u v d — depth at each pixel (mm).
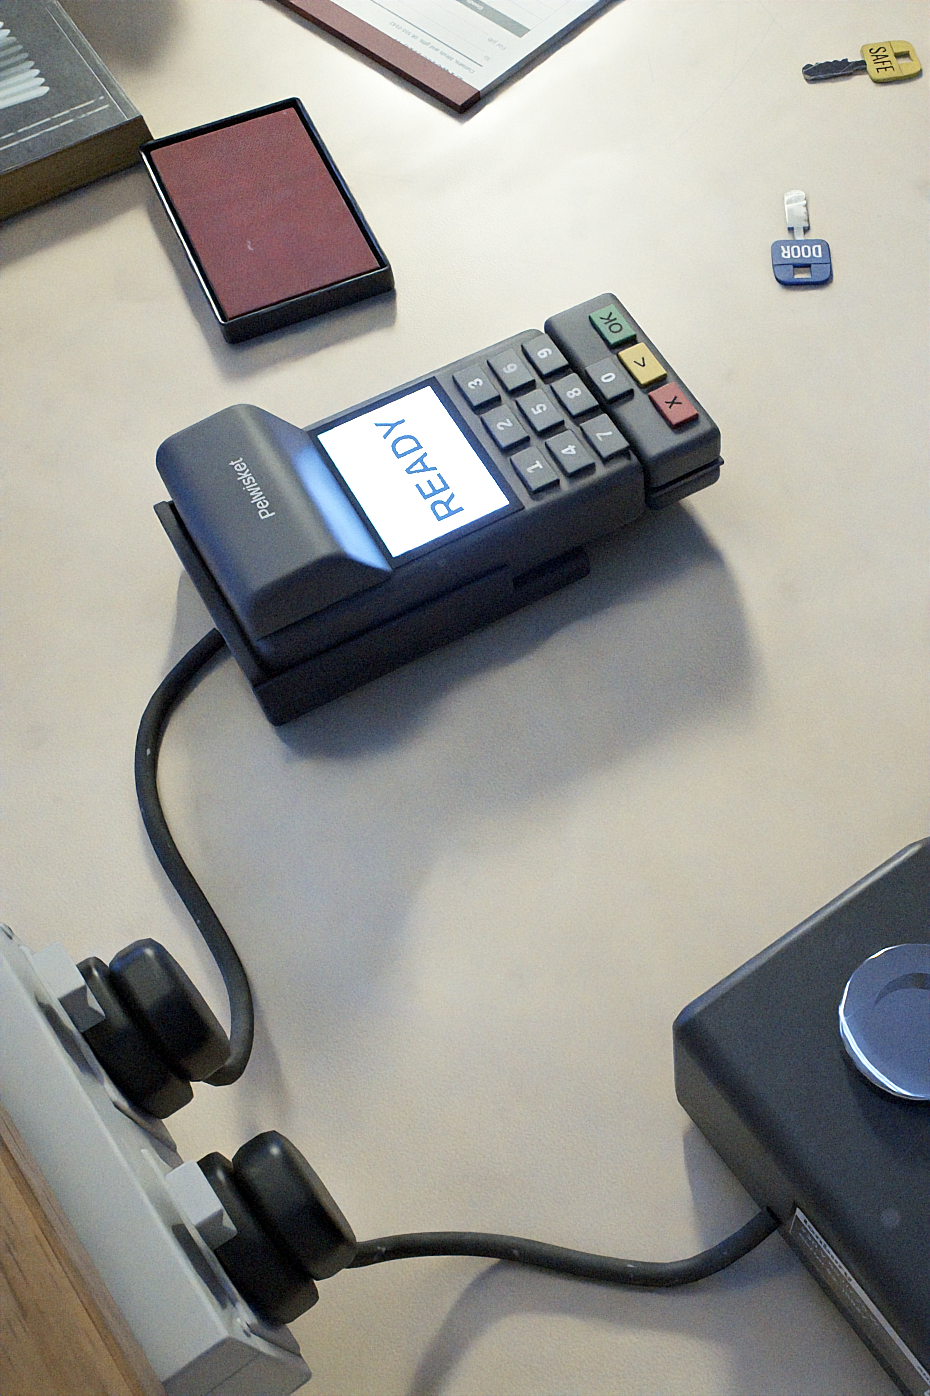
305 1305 339
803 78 674
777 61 679
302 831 503
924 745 521
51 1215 268
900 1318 369
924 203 639
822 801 511
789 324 608
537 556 526
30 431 579
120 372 592
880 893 415
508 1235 440
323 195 623
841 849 503
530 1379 427
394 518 507
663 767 516
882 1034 396
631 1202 449
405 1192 450
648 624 542
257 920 489
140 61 674
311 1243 329
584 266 621
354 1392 425
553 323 549
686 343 603
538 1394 425
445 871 497
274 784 511
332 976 480
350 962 483
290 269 604
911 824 507
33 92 635
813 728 523
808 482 572
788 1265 442
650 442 524
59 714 523
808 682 532
